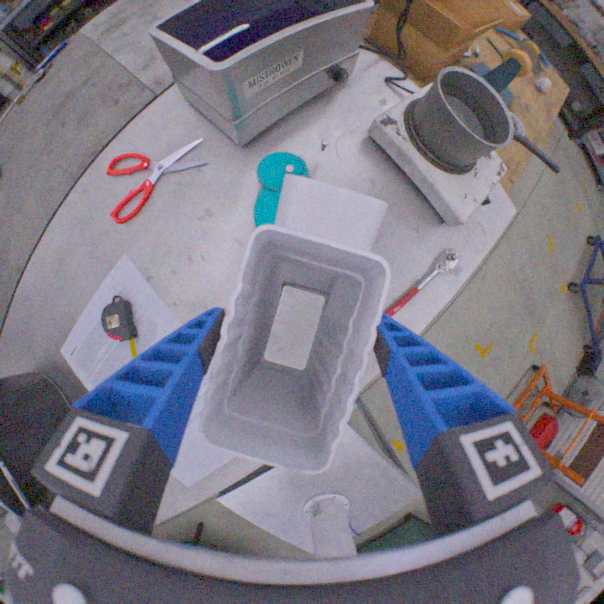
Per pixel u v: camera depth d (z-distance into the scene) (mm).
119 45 347
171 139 385
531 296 1398
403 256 419
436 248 421
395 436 1411
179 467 431
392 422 1401
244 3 226
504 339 1406
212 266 406
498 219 423
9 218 367
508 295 1384
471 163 333
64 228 384
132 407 58
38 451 245
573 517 597
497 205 421
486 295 1374
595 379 1234
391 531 1504
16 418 232
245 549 1457
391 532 1392
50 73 330
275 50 211
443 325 1370
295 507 538
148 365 66
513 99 501
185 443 427
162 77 370
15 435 209
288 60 242
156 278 403
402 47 354
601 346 1431
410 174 384
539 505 1033
